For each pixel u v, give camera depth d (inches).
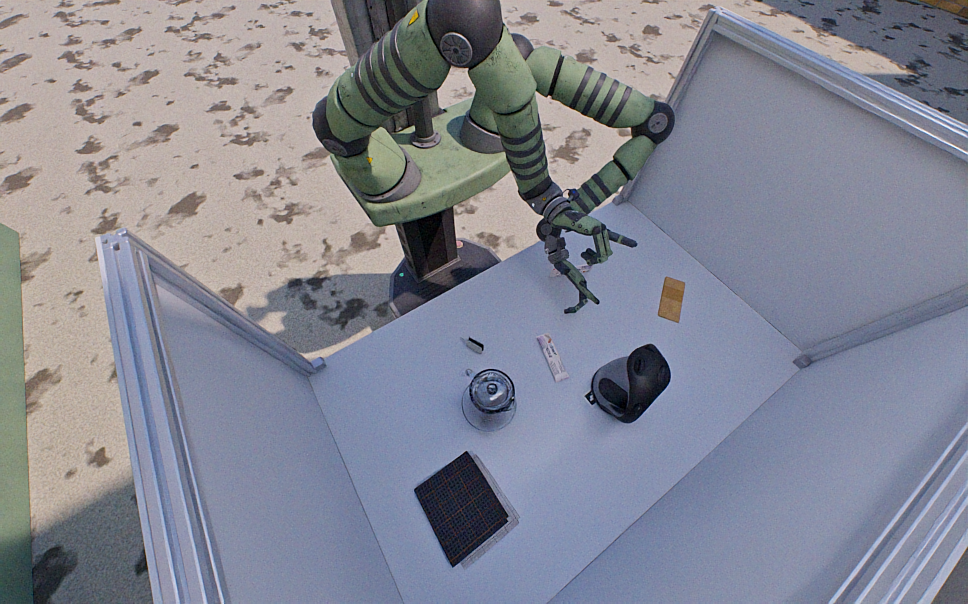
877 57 129.78
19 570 51.19
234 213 87.66
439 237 60.03
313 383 37.68
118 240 17.56
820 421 25.71
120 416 63.59
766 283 40.10
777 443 27.13
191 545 11.52
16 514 54.36
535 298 43.29
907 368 24.22
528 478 33.55
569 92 33.15
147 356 14.64
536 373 38.63
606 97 32.58
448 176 36.31
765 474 24.23
